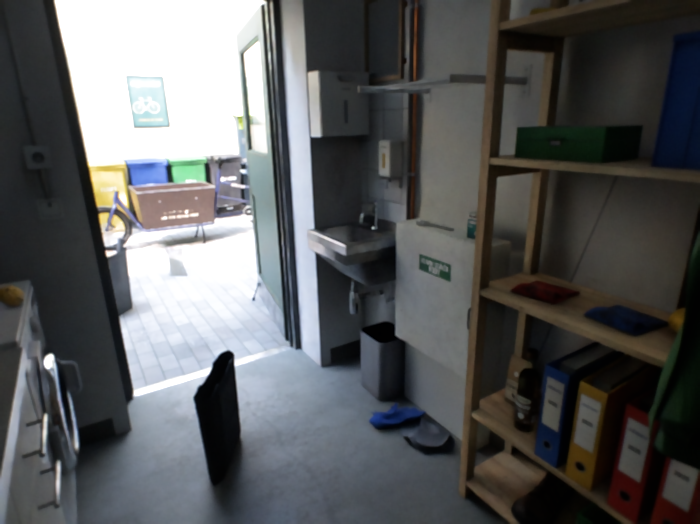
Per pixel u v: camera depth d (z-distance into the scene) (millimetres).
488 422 1543
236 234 5889
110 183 5928
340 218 2489
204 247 5310
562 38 1363
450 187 1929
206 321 3328
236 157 6684
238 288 3973
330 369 2646
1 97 1605
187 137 6842
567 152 1173
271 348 2908
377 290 2521
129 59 6195
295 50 2229
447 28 1783
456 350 1879
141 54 6254
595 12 1035
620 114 1292
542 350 1674
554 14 1082
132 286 4086
